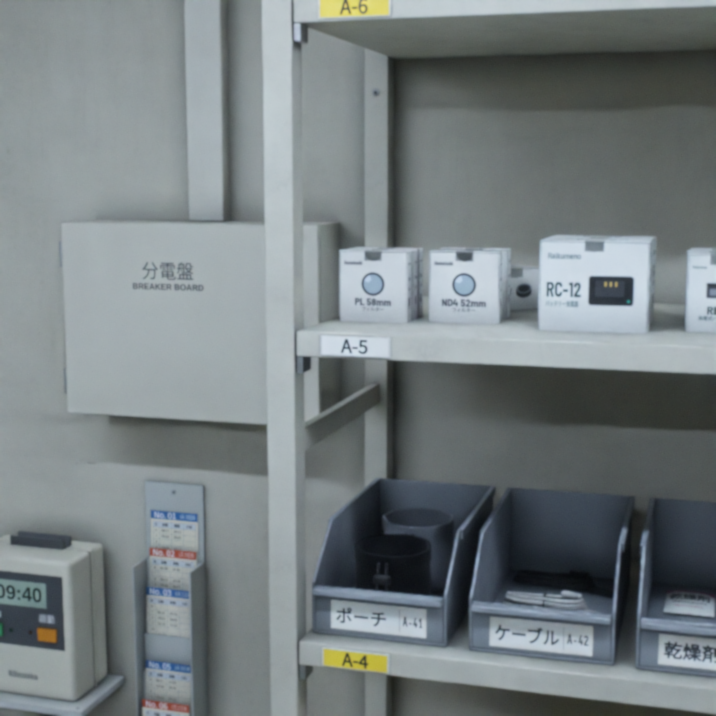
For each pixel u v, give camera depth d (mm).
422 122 1786
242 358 1807
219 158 1855
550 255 1400
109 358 1871
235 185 1885
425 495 1736
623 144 1708
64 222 1862
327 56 1814
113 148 1937
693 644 1355
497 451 1824
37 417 2048
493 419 1818
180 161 1906
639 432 1758
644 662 1375
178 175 1911
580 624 1391
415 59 1776
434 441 1850
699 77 1666
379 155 1771
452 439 1841
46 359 2027
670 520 1639
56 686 1964
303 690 1497
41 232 1996
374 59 1753
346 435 1890
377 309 1493
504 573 1658
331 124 1827
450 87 1767
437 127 1781
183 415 1848
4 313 2038
